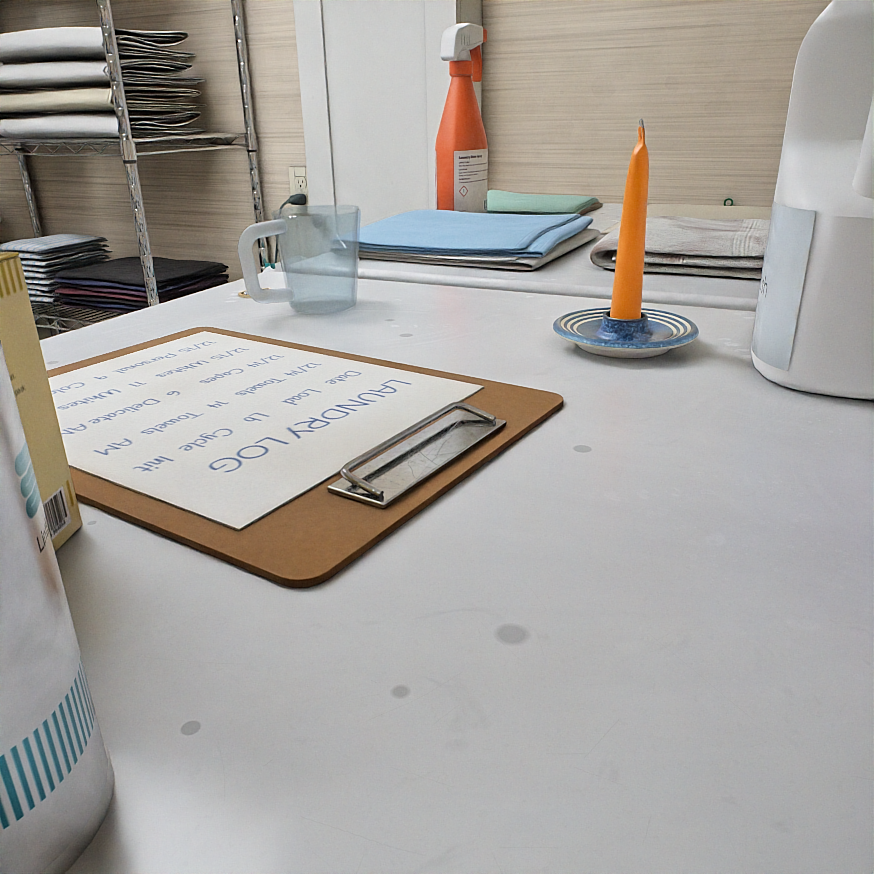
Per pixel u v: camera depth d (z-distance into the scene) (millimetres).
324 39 1658
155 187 2171
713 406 438
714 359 519
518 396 448
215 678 235
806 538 305
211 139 2030
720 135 1515
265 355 527
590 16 1535
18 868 166
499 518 324
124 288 1879
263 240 2047
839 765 200
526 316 633
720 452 381
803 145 451
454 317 634
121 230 2287
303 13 1649
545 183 1697
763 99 1461
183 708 224
